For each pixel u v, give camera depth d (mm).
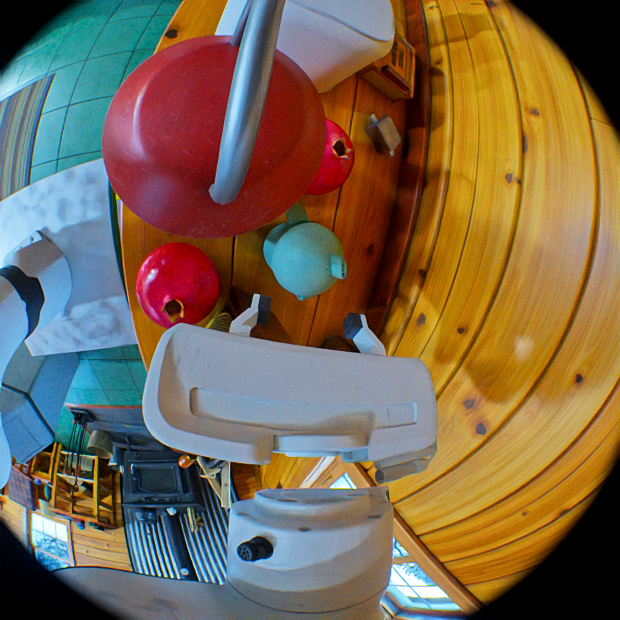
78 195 198
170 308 168
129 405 1189
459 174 220
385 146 251
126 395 1146
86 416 973
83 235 232
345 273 196
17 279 108
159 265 162
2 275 83
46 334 237
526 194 128
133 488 851
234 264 268
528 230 139
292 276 200
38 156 323
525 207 135
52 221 184
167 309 167
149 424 68
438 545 138
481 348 215
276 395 102
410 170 287
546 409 95
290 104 52
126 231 188
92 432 1071
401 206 320
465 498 157
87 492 700
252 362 112
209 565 672
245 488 1678
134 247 200
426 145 249
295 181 76
